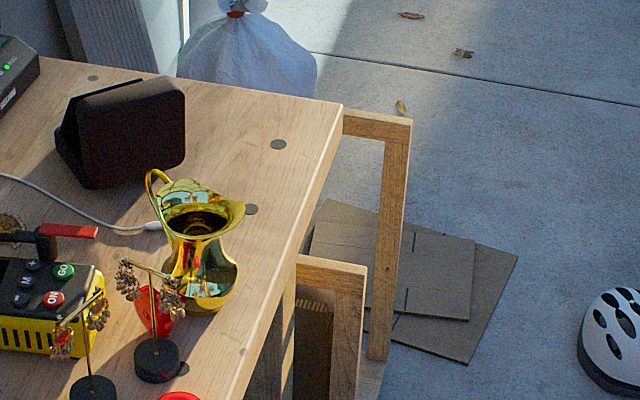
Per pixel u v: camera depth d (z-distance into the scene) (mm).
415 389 2338
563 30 3355
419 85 3120
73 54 2160
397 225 2101
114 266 1253
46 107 1461
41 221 1302
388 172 2034
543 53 3259
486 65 3203
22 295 1127
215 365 1154
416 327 2454
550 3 3465
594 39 3326
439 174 2844
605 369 2325
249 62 2594
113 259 1261
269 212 1326
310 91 2709
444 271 2569
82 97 1327
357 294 1721
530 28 3355
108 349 1164
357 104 3046
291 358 1717
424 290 2523
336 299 1736
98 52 2202
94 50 2186
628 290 2395
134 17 2390
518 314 2502
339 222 2690
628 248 2669
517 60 3227
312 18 3350
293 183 1365
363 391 2260
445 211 2744
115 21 2288
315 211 2729
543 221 2729
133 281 1085
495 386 2350
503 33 3328
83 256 1263
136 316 1200
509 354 2416
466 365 2388
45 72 1517
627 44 3315
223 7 2539
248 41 2606
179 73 2627
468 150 2918
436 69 3179
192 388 1131
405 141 1987
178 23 2899
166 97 1276
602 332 2334
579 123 3020
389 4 3422
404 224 2693
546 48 3279
